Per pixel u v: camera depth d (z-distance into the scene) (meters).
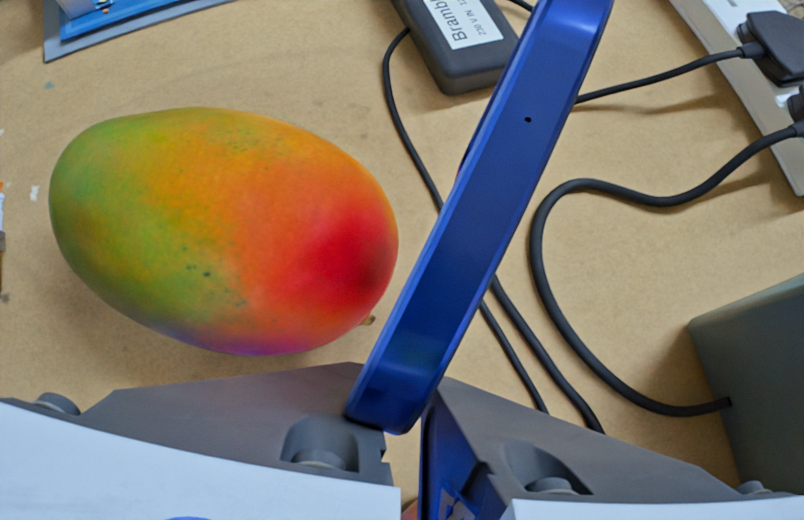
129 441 0.054
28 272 0.318
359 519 0.051
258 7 0.361
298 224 0.227
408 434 0.295
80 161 0.236
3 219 0.327
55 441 0.051
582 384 0.300
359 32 0.354
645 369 0.301
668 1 0.362
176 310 0.232
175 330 0.241
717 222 0.321
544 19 0.074
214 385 0.086
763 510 0.057
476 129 0.079
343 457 0.072
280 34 0.355
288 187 0.229
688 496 0.064
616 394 0.298
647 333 0.306
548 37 0.073
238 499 0.051
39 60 0.356
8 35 0.364
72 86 0.350
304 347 0.256
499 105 0.074
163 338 0.308
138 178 0.225
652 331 0.306
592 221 0.322
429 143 0.334
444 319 0.073
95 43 0.355
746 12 0.322
